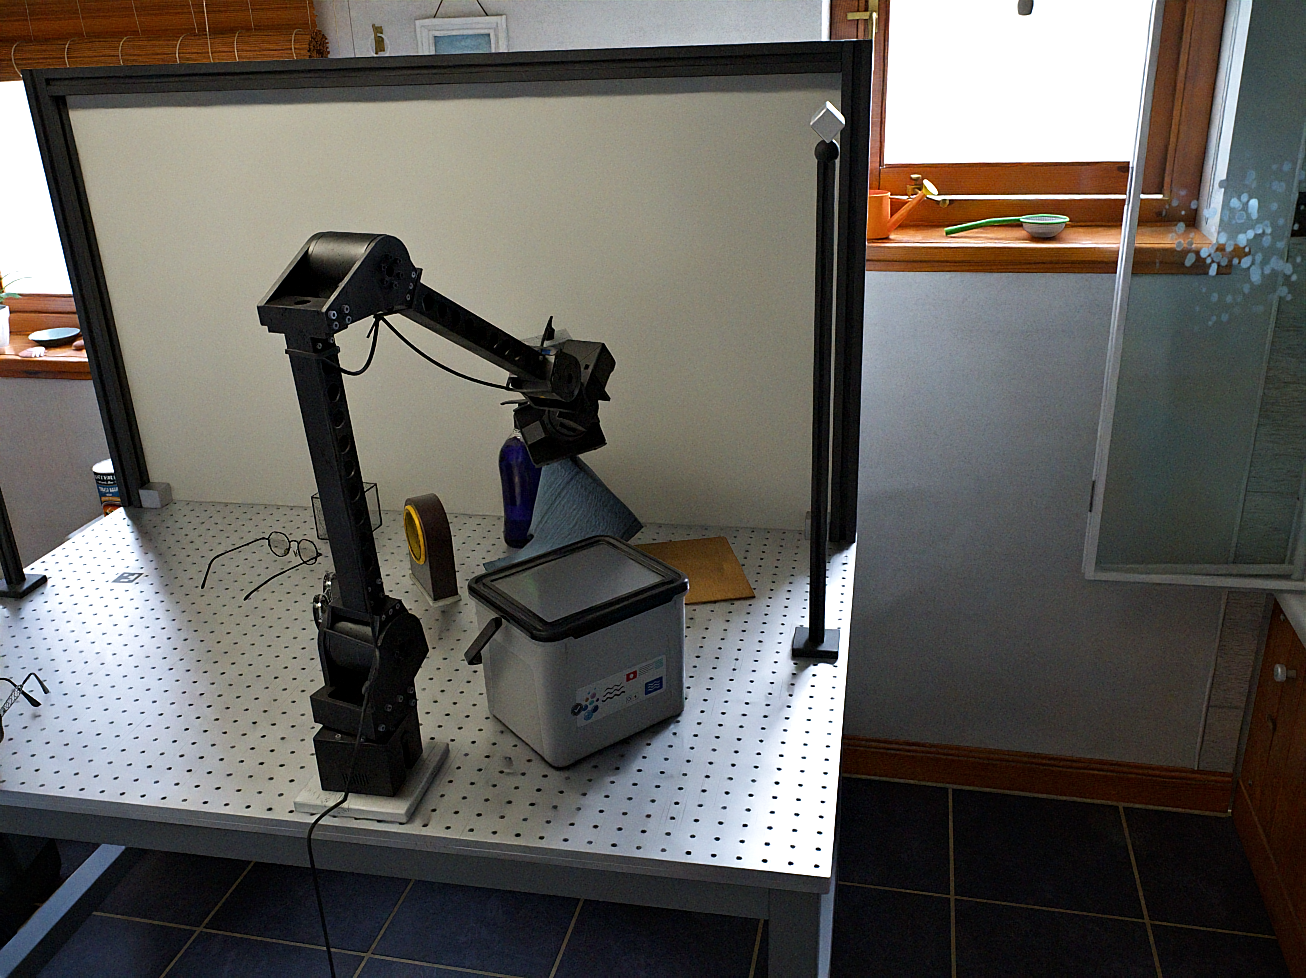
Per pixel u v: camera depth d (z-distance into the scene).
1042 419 2.107
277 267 1.845
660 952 2.025
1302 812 1.918
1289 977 1.922
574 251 1.738
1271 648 2.124
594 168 1.684
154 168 1.821
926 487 2.207
